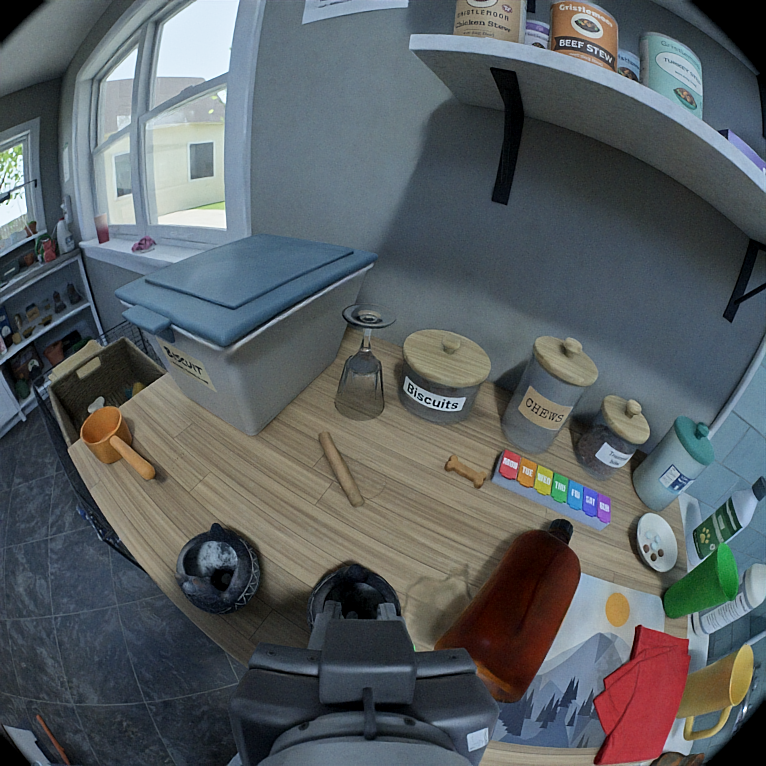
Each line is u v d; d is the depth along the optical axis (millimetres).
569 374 319
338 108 378
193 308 259
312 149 445
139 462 278
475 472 368
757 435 237
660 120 98
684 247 242
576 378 316
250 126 456
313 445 392
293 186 506
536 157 303
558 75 124
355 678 69
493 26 126
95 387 678
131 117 651
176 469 332
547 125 265
